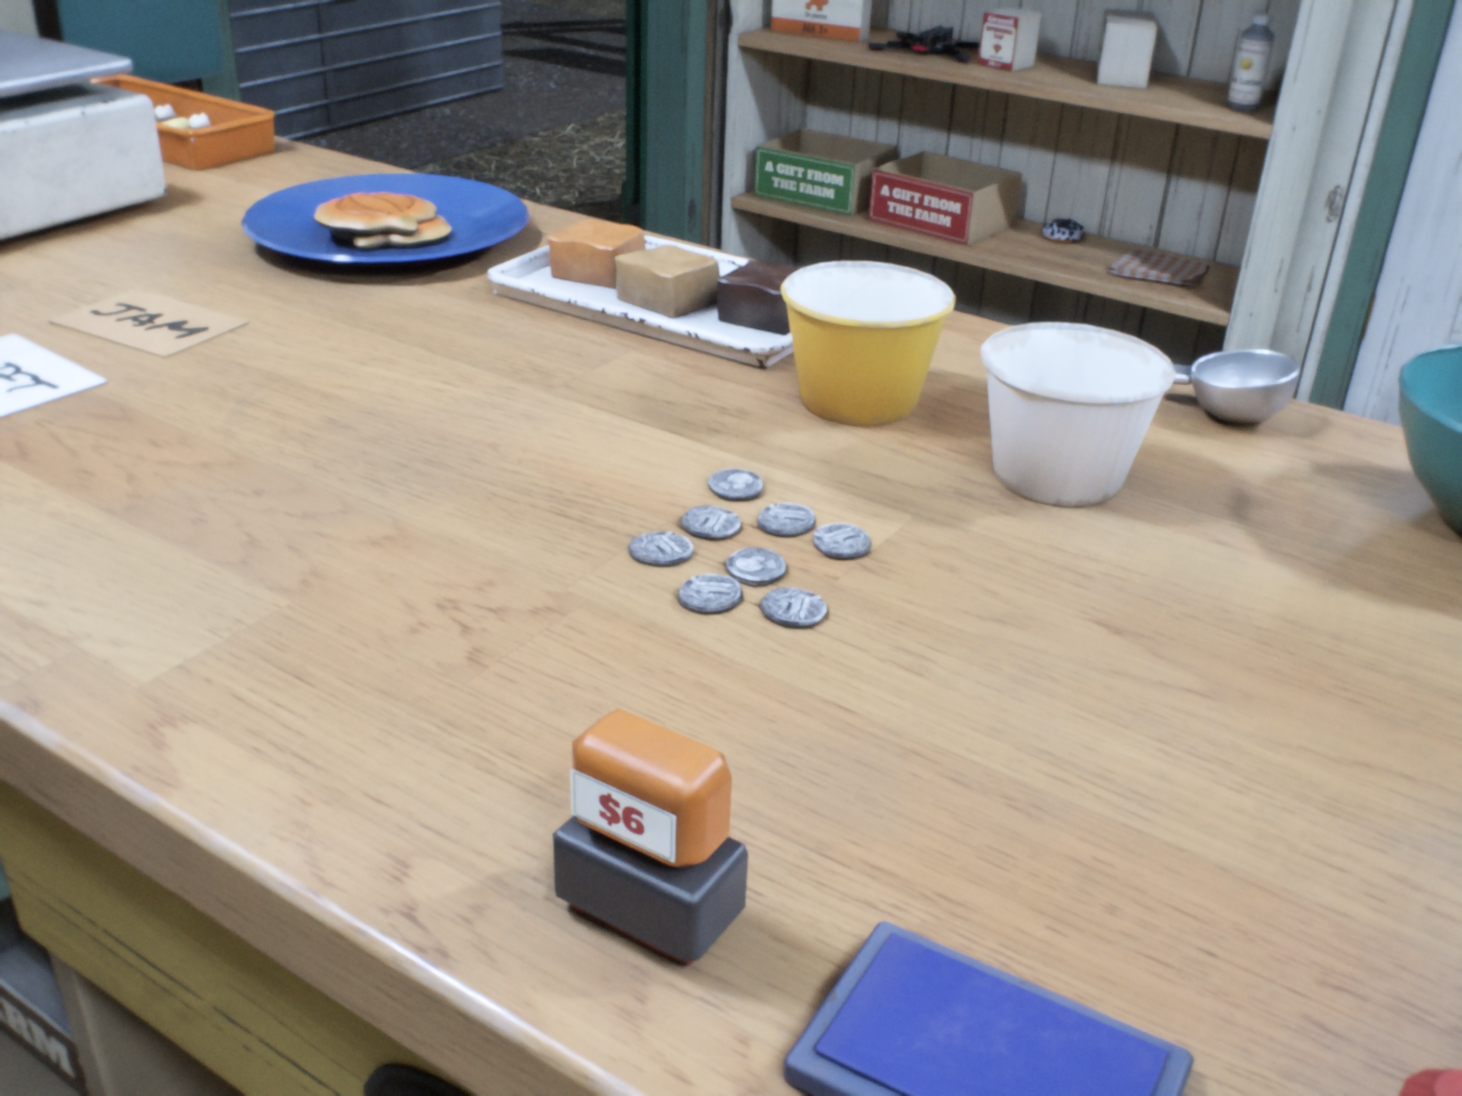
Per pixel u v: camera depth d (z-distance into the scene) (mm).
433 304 819
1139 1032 368
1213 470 673
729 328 794
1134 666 529
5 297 804
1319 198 2692
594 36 6048
